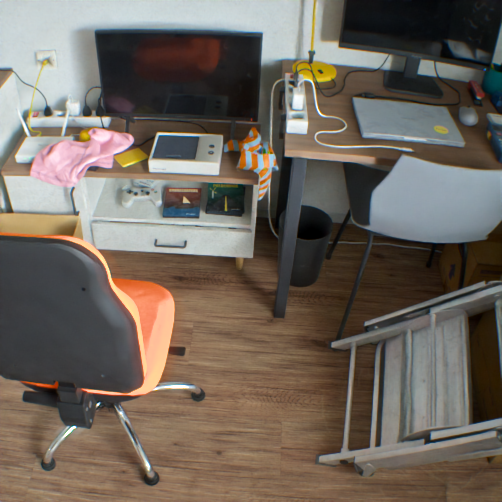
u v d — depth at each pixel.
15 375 1.281
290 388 1.878
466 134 1.593
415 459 1.480
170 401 1.844
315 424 1.788
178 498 1.624
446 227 1.557
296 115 1.564
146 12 1.797
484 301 1.553
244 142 1.900
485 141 1.574
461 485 1.634
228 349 1.983
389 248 2.331
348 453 1.631
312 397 1.855
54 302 1.056
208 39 1.716
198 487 1.647
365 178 1.878
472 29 1.587
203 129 2.041
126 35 1.721
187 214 2.035
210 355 1.966
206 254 2.118
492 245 1.916
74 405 1.338
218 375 1.912
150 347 1.414
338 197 2.339
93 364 1.193
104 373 1.217
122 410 1.700
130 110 1.941
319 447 1.734
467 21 1.570
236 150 1.941
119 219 2.047
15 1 1.771
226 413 1.815
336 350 1.975
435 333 1.660
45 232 2.013
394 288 2.180
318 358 1.959
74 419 1.373
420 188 1.451
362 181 1.864
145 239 2.085
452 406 1.482
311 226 2.155
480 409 1.795
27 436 1.749
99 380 1.246
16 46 1.912
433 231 1.580
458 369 1.529
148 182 2.158
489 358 1.758
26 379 1.292
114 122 2.078
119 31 1.712
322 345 1.996
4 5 1.782
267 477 1.669
